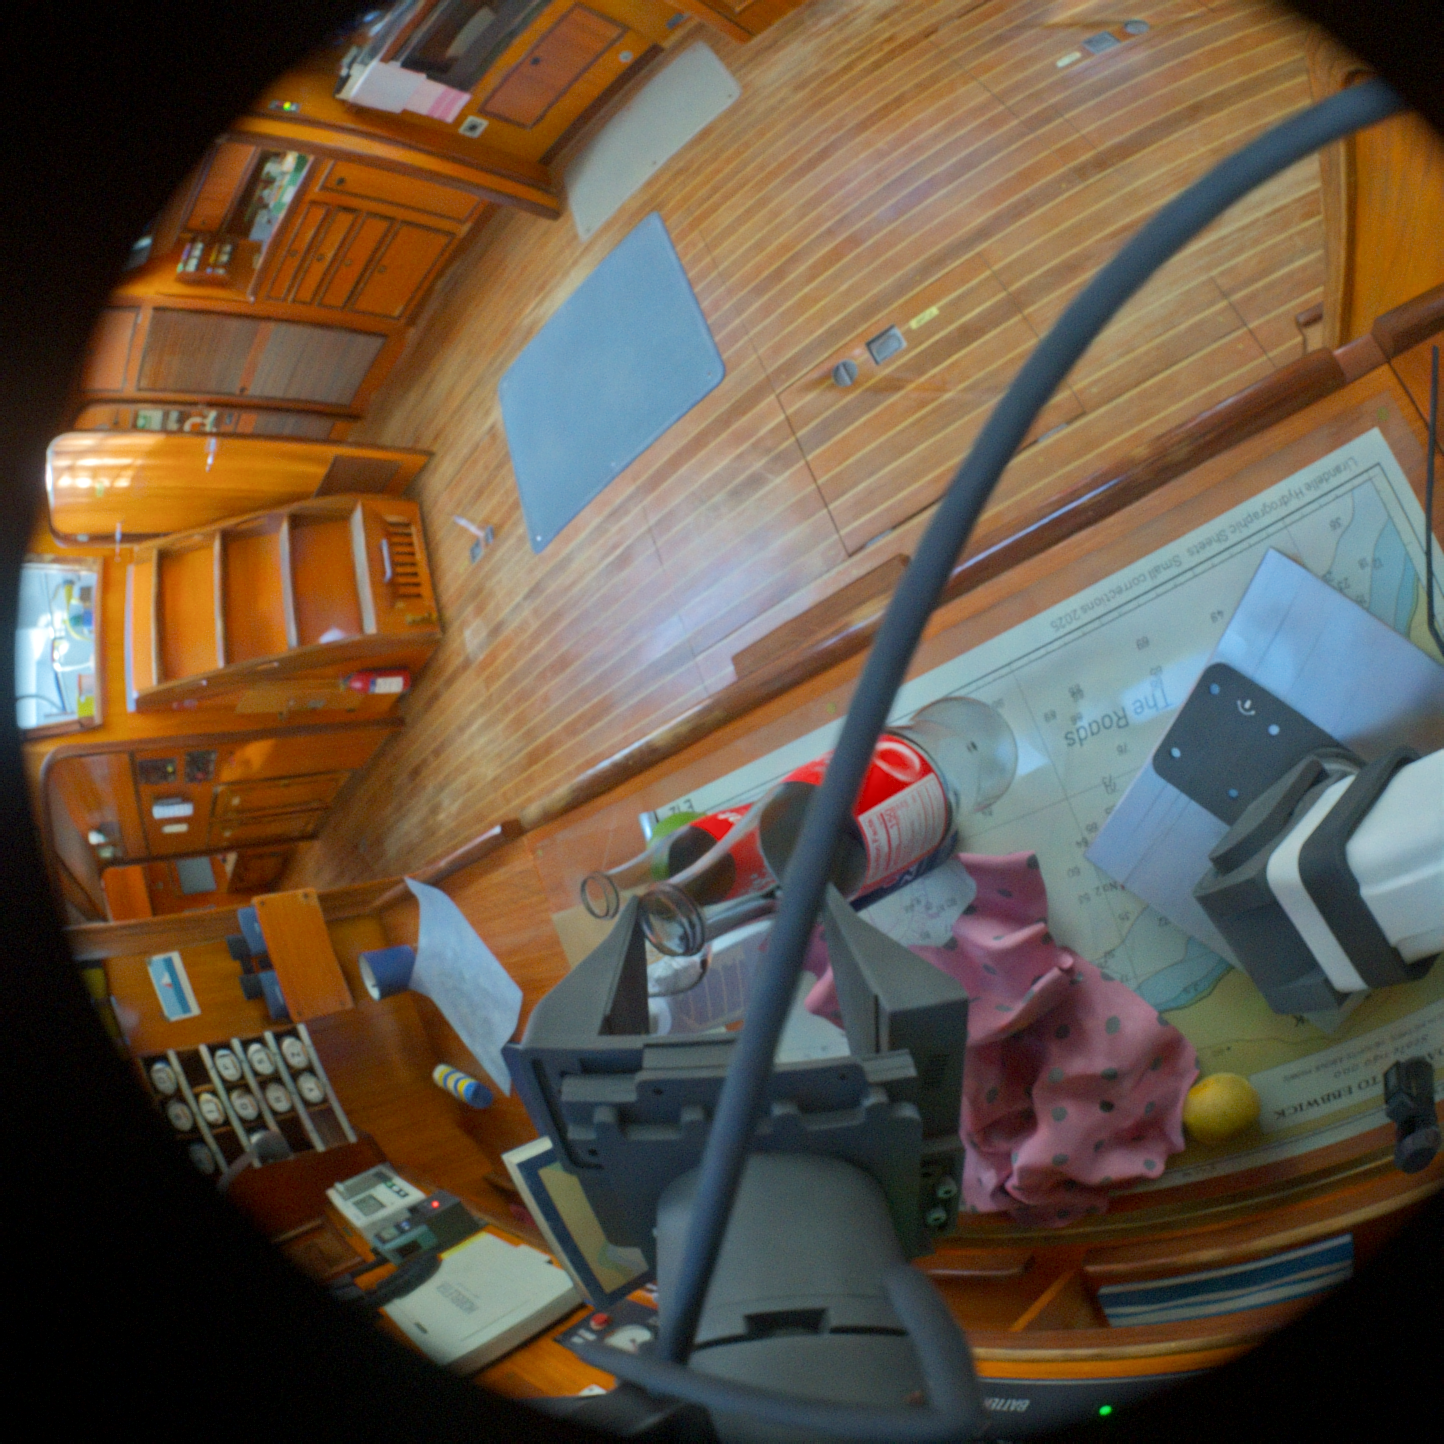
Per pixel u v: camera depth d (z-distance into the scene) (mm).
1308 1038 331
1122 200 1114
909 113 1344
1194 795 356
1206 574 373
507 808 2266
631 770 609
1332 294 452
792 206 1538
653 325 1797
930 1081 170
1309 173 885
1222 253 1024
